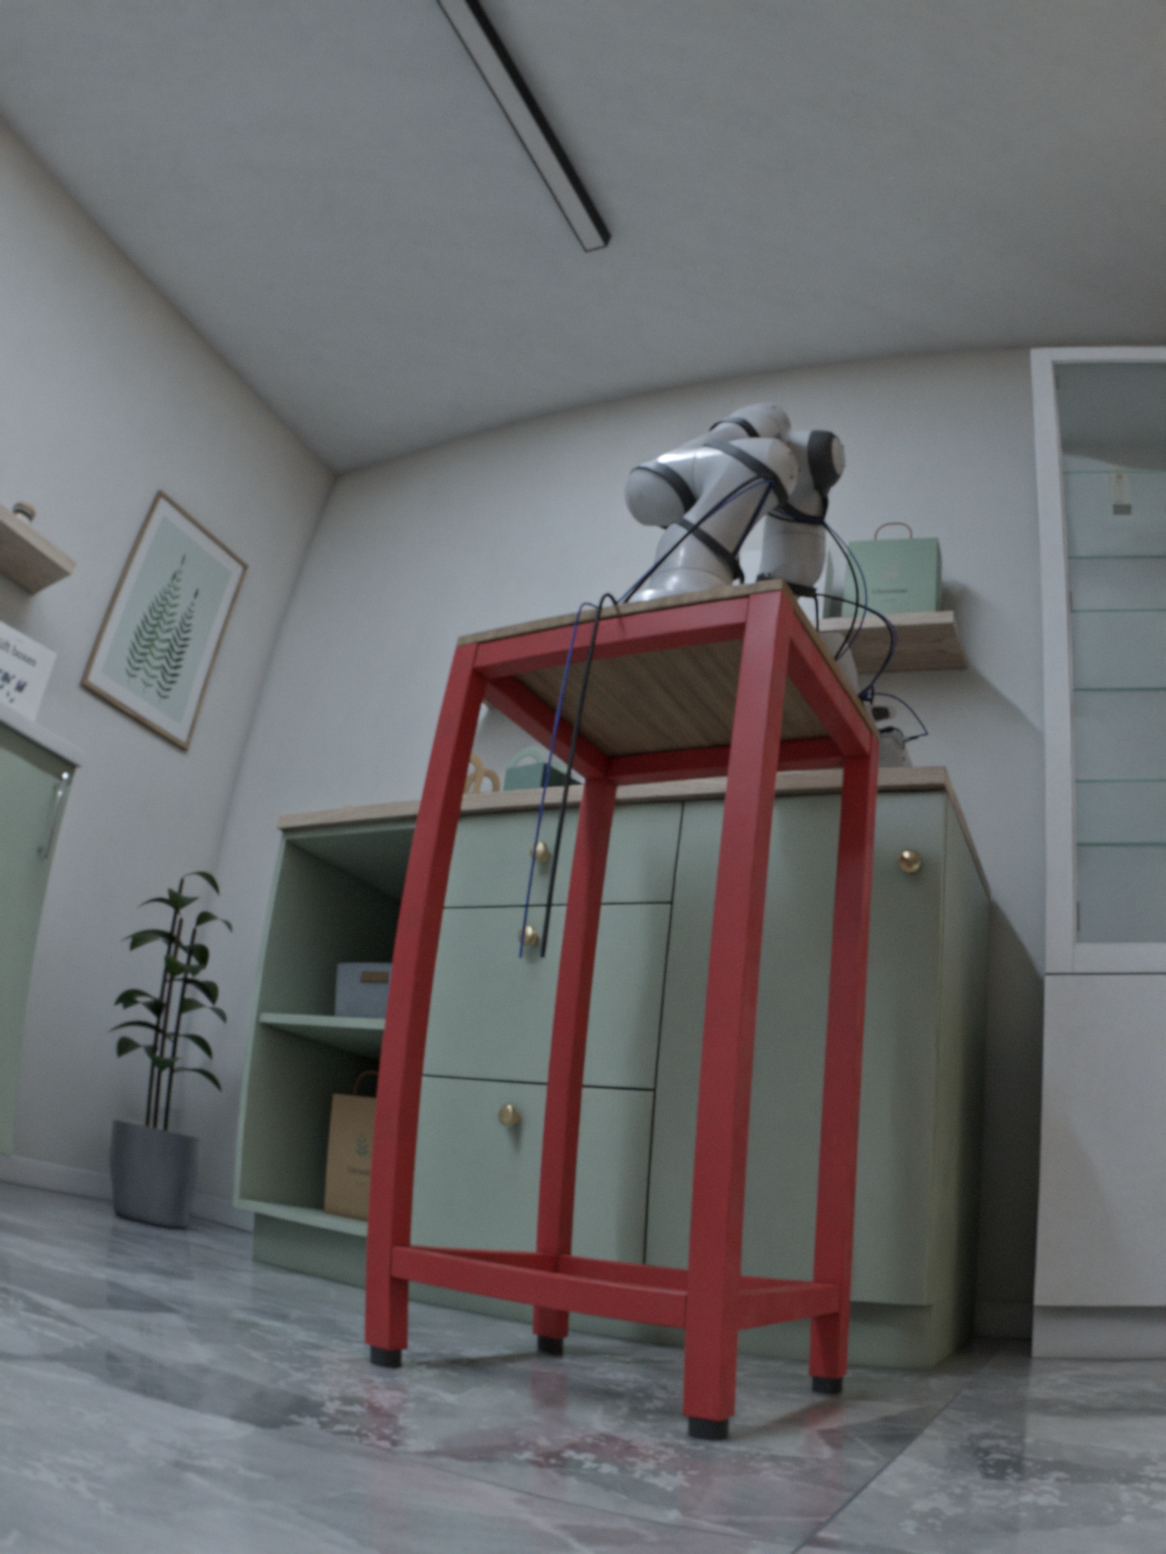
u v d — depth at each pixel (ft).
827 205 6.865
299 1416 2.234
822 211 6.932
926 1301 4.742
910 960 5.117
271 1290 4.479
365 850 6.356
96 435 6.284
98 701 7.017
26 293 4.767
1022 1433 3.231
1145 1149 5.358
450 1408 2.776
